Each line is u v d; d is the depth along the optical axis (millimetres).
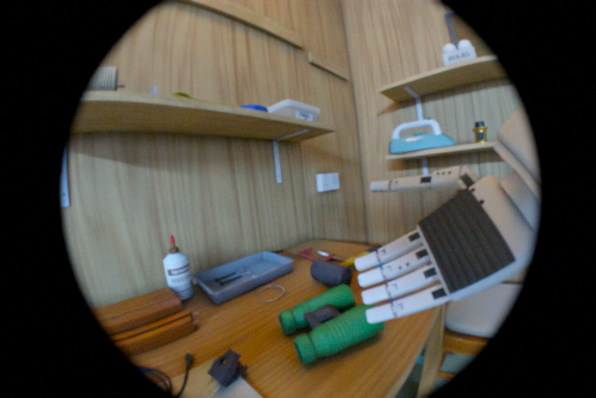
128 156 507
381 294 210
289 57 938
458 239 161
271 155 850
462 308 682
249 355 314
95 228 448
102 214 461
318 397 229
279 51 895
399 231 1250
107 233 467
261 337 357
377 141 1281
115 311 369
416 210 1166
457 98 948
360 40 1256
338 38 1251
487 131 878
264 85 834
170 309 397
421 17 980
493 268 130
